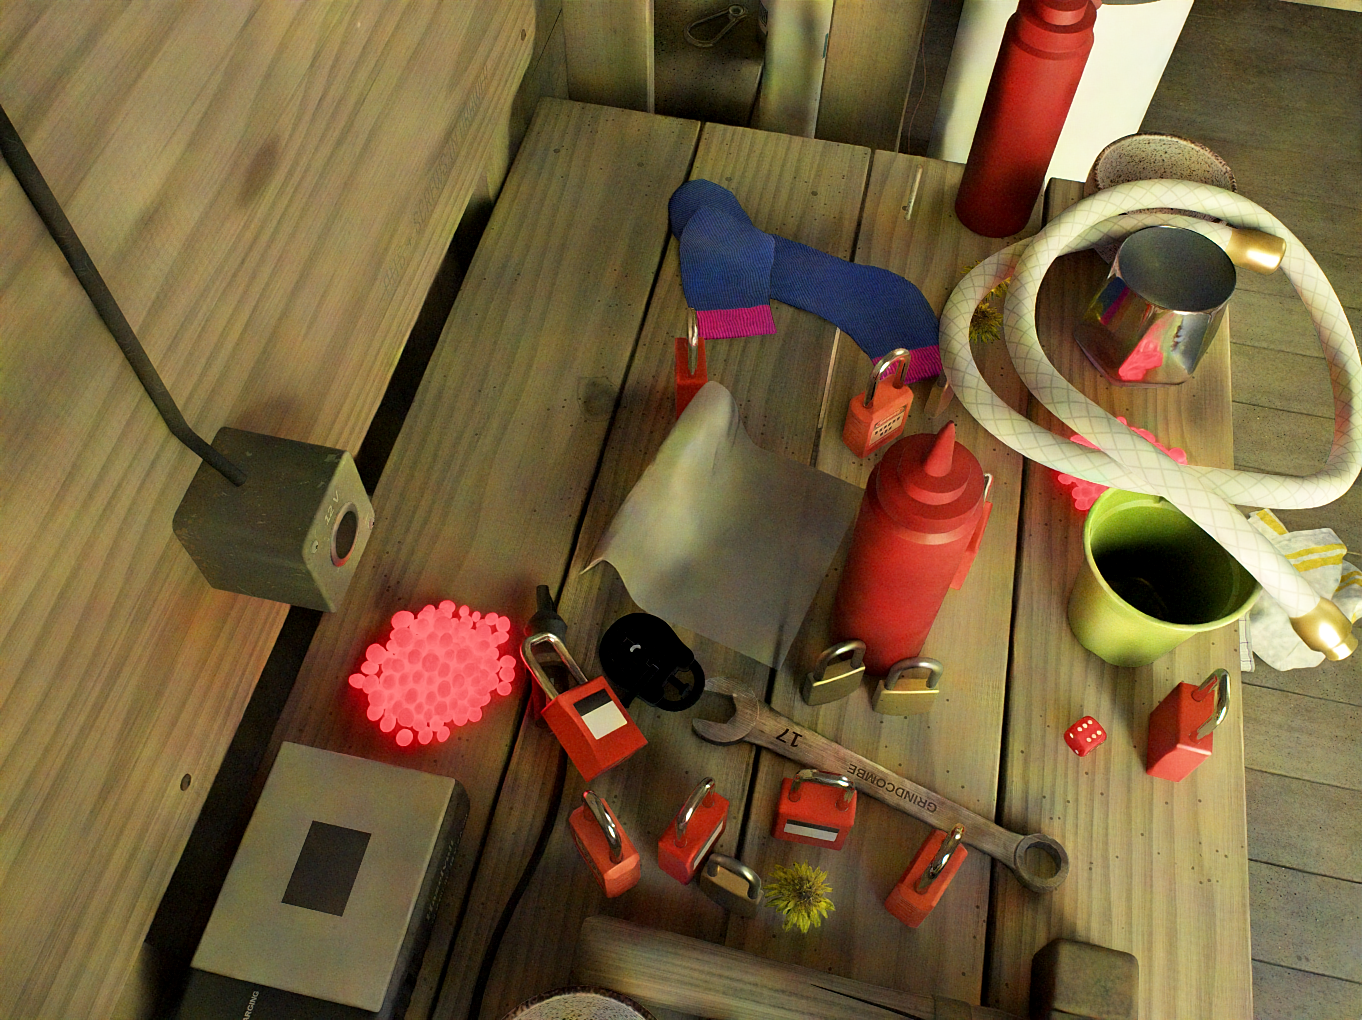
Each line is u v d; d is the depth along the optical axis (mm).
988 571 707
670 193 869
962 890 608
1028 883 602
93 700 452
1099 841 622
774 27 975
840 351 793
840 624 647
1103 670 674
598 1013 536
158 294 443
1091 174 789
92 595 438
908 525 536
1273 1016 1395
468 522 718
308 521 484
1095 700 664
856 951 592
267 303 529
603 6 926
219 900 554
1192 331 710
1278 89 2269
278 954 542
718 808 582
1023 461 764
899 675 671
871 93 941
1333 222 2084
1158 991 584
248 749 718
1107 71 1598
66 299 391
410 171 665
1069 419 633
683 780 636
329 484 494
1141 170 829
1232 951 594
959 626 687
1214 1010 580
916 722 656
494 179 858
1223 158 2165
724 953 561
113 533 444
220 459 481
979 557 712
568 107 916
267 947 543
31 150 361
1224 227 741
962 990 583
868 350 789
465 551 708
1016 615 693
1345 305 1983
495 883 605
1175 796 636
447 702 648
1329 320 743
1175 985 585
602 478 736
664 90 1138
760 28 1161
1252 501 623
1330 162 2165
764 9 1136
